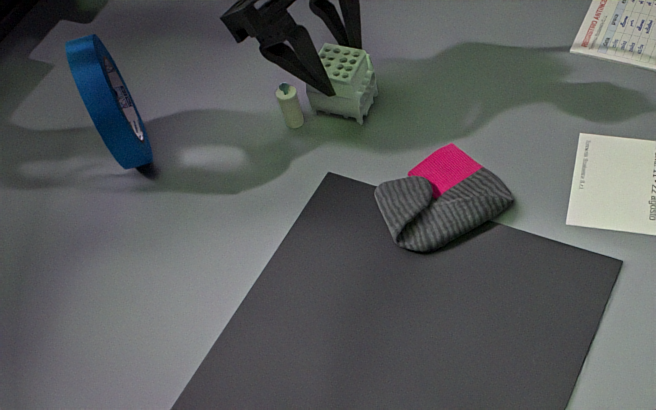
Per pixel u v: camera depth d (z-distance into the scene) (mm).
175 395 624
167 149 761
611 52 805
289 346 640
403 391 616
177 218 716
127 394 626
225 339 645
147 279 683
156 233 708
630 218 698
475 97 783
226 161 750
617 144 744
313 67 698
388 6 859
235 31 659
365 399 613
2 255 701
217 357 637
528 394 611
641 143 743
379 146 754
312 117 776
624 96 778
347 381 622
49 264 694
